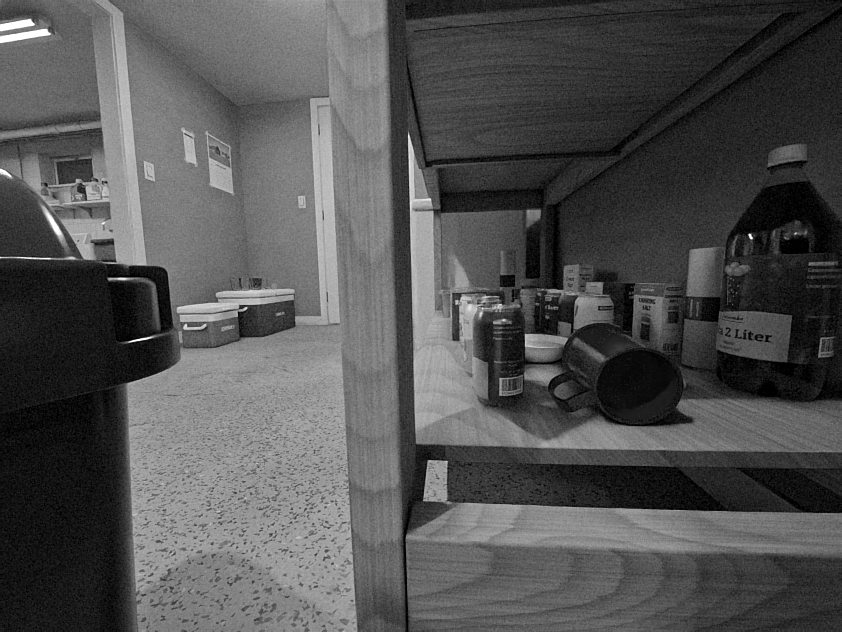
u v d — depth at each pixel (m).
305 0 1.815
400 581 0.214
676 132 0.685
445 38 0.413
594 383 0.322
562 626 0.206
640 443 0.286
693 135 0.637
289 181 2.930
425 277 1.699
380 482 0.207
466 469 0.697
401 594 0.215
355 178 0.186
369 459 0.206
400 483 0.206
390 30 0.183
